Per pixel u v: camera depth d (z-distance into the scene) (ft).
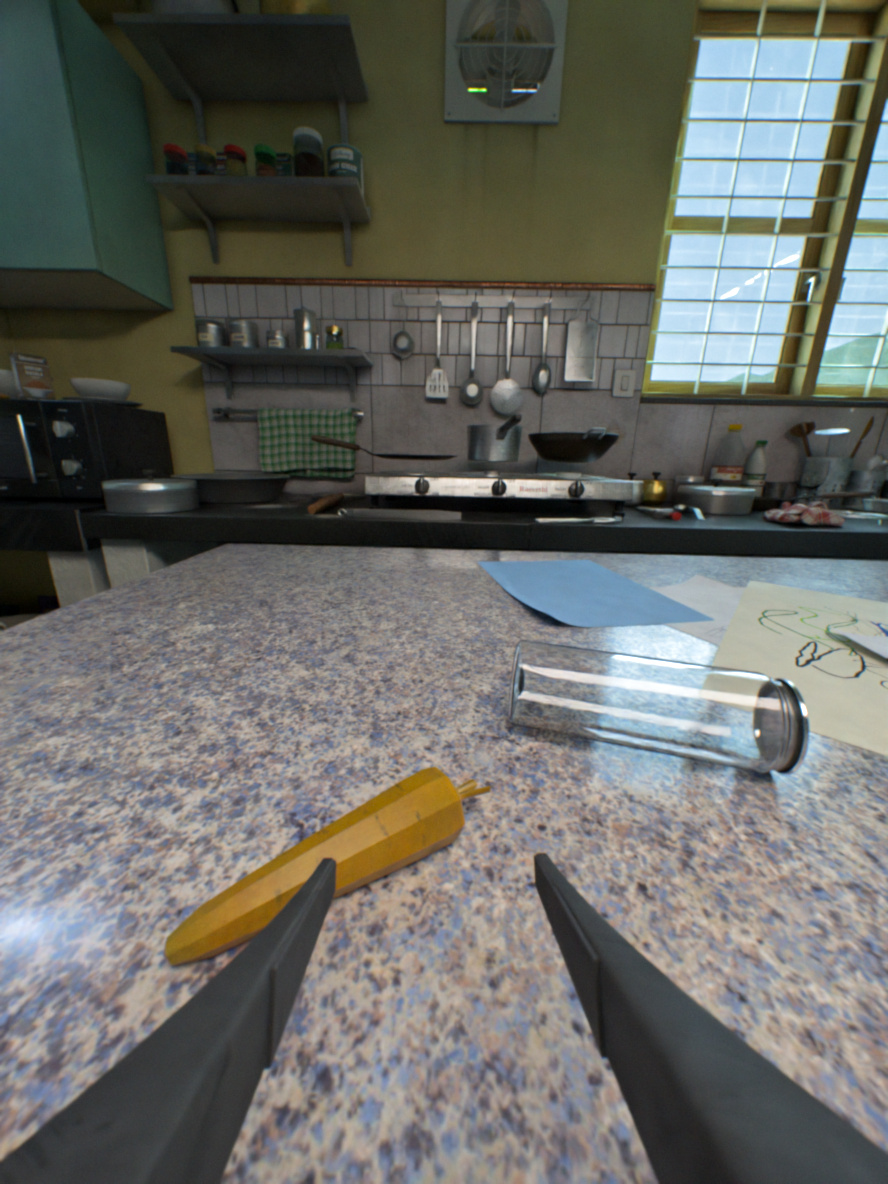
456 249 4.402
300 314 4.286
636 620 1.568
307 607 1.635
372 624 1.485
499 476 3.857
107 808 0.701
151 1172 0.168
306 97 4.037
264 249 4.432
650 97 4.027
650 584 2.036
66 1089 0.393
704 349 4.908
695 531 3.158
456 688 1.087
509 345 4.541
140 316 4.630
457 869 0.611
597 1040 0.284
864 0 4.107
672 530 3.159
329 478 5.061
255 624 1.463
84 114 3.434
